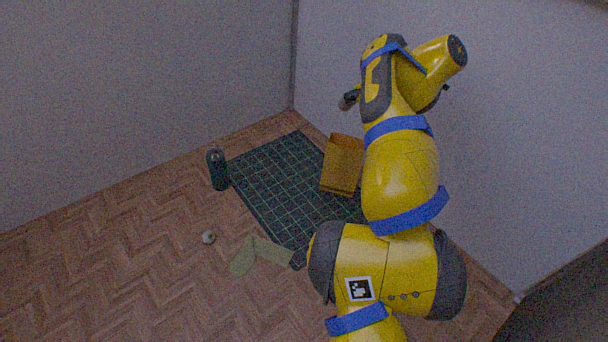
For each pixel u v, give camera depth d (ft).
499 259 3.486
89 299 3.222
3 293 3.212
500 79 2.655
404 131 1.496
